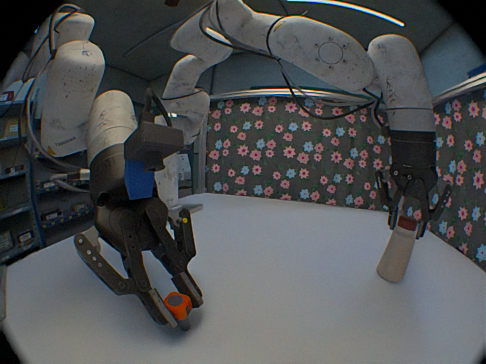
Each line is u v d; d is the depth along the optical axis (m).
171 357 0.090
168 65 1.603
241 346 0.116
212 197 0.791
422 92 0.075
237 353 0.108
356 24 0.598
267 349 0.113
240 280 0.220
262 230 0.412
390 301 0.145
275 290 0.201
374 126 0.605
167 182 0.453
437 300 0.101
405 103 0.100
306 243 0.344
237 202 0.708
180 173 7.180
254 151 0.806
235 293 0.193
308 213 0.586
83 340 0.059
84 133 0.113
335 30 0.083
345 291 0.187
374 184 0.674
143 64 1.385
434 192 0.369
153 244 0.128
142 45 0.970
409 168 0.148
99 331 0.082
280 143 0.756
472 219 0.151
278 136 0.755
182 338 0.115
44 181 0.688
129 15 0.404
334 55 0.102
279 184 0.809
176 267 0.133
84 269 0.162
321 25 0.087
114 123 0.117
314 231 0.414
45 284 0.082
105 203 0.104
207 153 0.872
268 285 0.211
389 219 0.210
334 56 0.103
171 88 0.330
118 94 0.132
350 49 0.088
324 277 0.224
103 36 0.483
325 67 0.120
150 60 1.346
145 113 0.088
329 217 0.544
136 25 0.594
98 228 0.091
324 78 0.135
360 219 0.529
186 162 7.534
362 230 0.419
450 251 0.209
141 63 1.343
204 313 0.154
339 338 0.114
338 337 0.116
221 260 0.269
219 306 0.168
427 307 0.102
